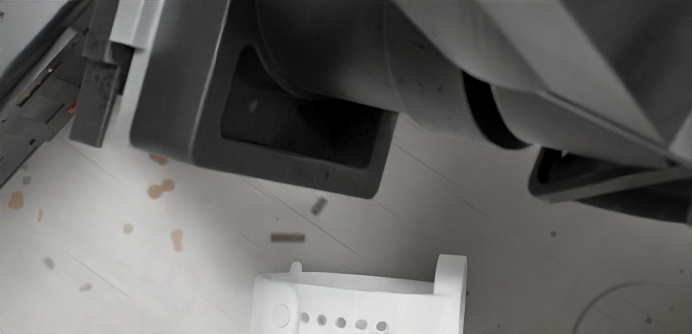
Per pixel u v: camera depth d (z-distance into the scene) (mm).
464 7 161
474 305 415
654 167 213
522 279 415
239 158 253
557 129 217
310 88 259
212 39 241
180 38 246
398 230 416
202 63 242
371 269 415
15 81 333
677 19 155
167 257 415
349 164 295
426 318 351
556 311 415
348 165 295
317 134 296
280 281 359
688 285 415
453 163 416
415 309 350
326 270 415
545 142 226
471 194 416
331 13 234
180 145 242
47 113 378
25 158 407
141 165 416
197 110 241
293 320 353
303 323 354
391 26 223
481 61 179
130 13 249
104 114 256
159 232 415
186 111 242
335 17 234
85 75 260
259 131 278
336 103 300
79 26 345
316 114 294
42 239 415
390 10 222
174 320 414
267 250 415
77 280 414
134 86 252
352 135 298
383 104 247
